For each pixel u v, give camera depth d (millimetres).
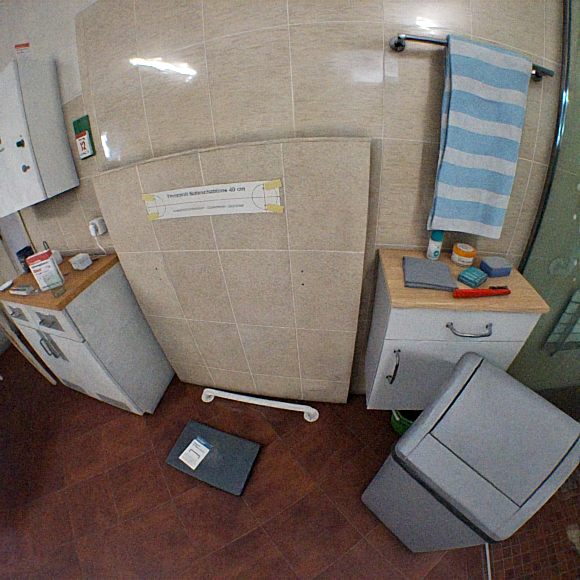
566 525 525
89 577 471
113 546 625
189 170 695
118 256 932
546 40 328
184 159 675
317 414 1247
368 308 992
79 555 536
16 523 524
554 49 334
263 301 955
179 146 714
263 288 919
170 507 834
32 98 472
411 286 633
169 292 1004
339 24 459
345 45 494
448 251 800
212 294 973
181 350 1234
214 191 726
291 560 684
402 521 623
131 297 1101
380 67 517
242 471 978
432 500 448
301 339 1045
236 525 800
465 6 351
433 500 445
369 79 543
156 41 500
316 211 727
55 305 689
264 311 984
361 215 714
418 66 495
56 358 1009
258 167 671
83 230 961
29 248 939
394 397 854
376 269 887
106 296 942
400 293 621
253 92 601
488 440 386
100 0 374
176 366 1339
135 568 571
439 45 445
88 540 610
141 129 682
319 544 736
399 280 670
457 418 441
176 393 1362
